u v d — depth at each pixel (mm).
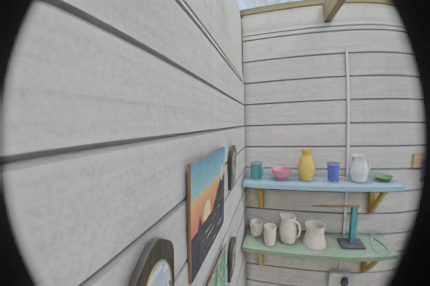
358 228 1097
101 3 202
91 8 190
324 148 1141
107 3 211
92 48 195
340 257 930
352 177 1004
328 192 1148
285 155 1219
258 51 1229
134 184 261
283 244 1098
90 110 195
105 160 214
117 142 236
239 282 1081
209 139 574
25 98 131
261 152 1266
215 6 682
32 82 136
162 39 330
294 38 1152
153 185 304
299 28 1138
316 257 971
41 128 145
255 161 1217
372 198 1044
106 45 213
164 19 335
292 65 1168
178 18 387
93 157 198
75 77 177
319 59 1115
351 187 931
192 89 455
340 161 1114
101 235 204
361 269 1083
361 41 1026
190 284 431
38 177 142
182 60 405
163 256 289
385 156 1025
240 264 1108
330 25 1078
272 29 1190
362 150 1068
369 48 1014
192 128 453
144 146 283
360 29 1025
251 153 1288
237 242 1010
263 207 1264
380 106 1018
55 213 155
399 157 995
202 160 464
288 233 1080
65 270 159
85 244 184
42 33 141
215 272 571
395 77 974
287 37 1165
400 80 964
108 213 216
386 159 1023
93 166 198
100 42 205
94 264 192
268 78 1221
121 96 239
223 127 739
